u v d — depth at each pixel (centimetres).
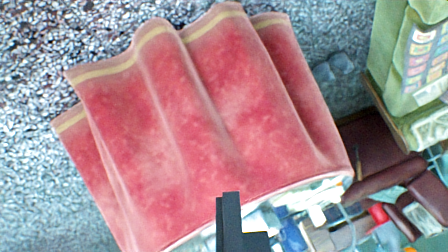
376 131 399.1
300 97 197.8
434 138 290.0
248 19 194.3
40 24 165.3
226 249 12.8
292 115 180.3
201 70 188.5
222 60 186.4
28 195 276.5
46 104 207.2
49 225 331.1
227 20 185.3
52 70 189.2
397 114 285.2
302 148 176.2
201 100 176.0
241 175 169.0
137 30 186.3
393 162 390.5
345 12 250.4
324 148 188.9
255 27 209.3
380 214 509.0
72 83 186.3
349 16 256.1
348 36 276.4
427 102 287.7
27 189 269.4
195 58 190.4
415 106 283.3
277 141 174.1
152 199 173.8
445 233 600.0
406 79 234.2
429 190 391.4
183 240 172.6
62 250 391.2
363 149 392.0
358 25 269.8
